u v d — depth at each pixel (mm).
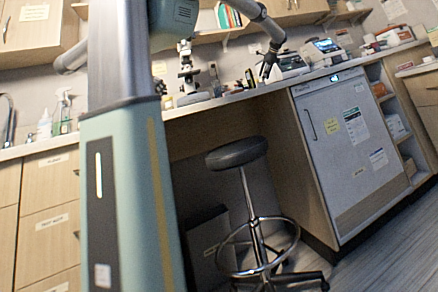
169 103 1092
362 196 1121
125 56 559
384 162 1250
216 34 1712
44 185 759
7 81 1300
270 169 1557
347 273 936
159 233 422
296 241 898
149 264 386
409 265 880
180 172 1392
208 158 1041
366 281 871
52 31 1241
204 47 1844
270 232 1390
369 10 2429
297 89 1291
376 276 879
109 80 557
